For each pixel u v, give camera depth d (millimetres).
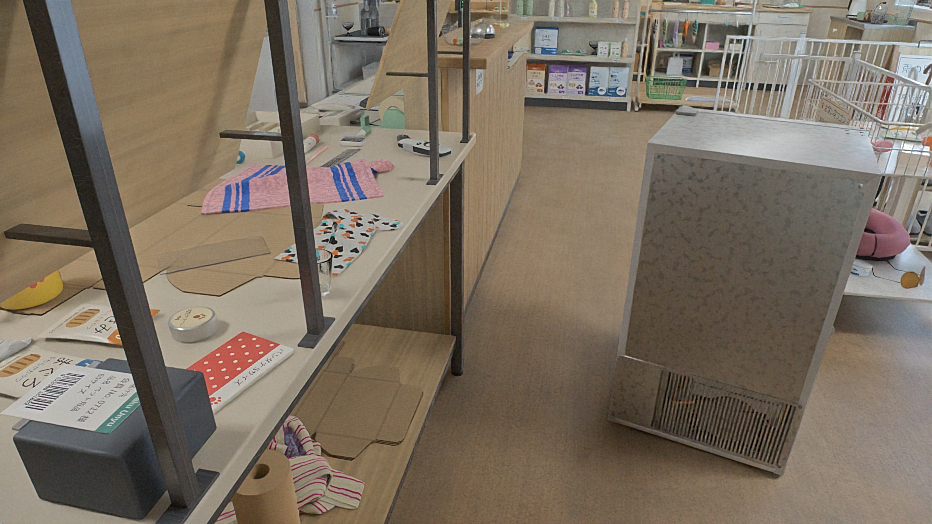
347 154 1483
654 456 1671
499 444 1712
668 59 6764
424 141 1502
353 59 6165
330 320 797
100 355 728
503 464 1643
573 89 5586
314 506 1293
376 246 1013
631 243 2940
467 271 2245
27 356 703
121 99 484
